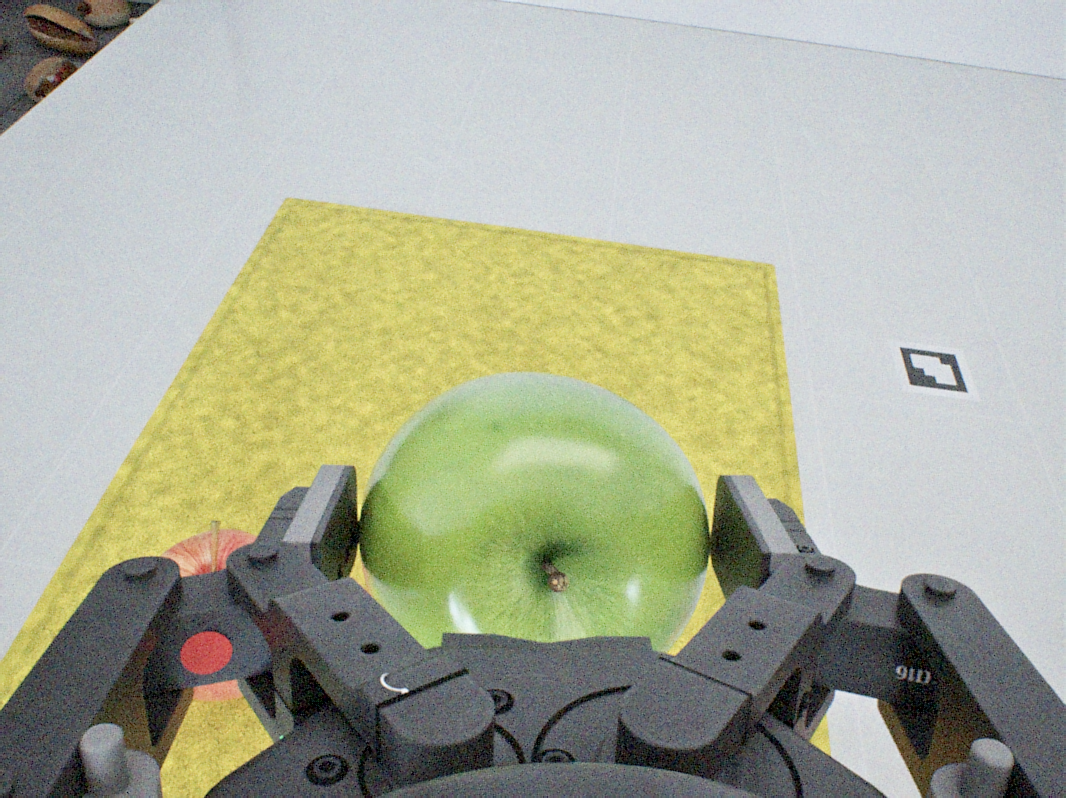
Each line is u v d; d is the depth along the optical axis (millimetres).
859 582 482
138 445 506
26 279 609
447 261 656
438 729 98
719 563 188
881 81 968
